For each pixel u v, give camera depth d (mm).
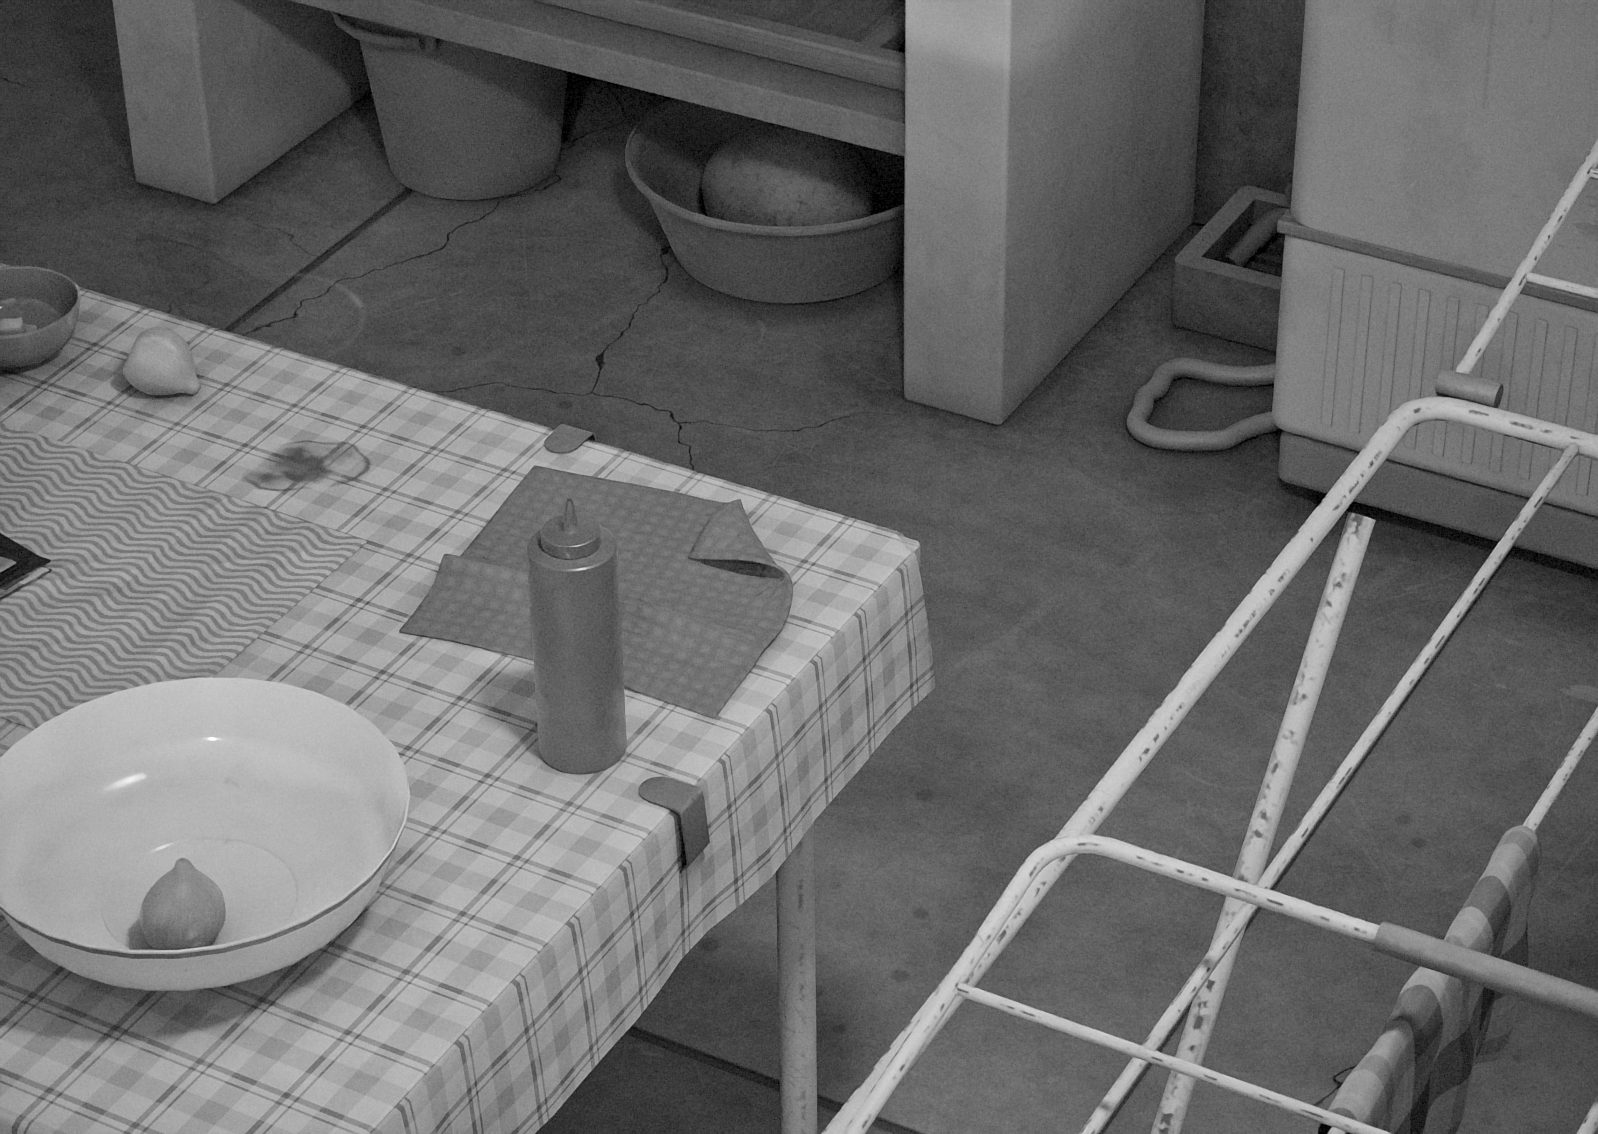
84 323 2813
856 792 3539
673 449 4029
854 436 4047
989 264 3948
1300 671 2333
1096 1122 1867
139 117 4456
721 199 4296
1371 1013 3278
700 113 4431
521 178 4478
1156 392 4082
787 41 4030
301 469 2646
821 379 4143
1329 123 3631
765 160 4271
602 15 4137
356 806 2287
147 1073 2134
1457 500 3799
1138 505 3933
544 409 4096
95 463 2654
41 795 2279
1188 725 3620
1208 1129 3160
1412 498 3825
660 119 4388
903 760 3579
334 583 2532
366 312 4268
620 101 4684
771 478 3981
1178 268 4181
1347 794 3531
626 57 4071
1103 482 3969
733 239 4196
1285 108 4280
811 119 3990
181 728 2323
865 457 4013
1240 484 3964
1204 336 4211
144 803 2308
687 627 2468
